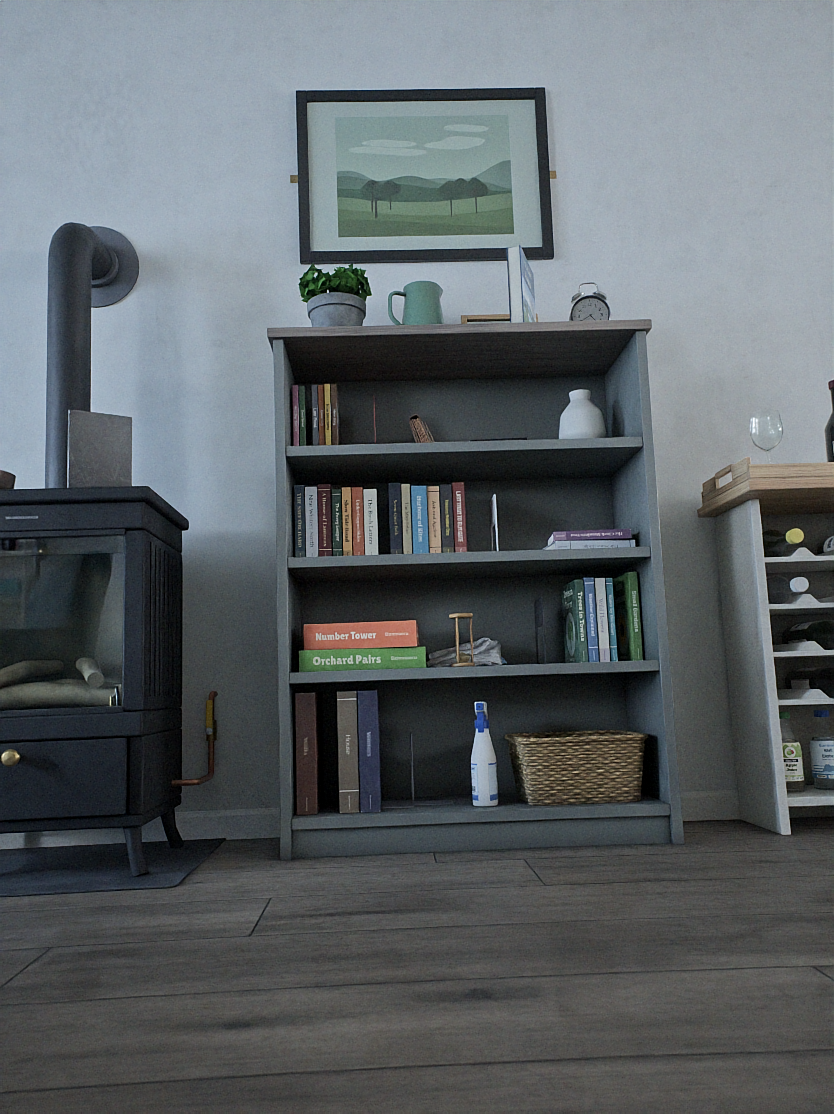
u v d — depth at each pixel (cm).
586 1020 96.1
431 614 230.4
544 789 199.8
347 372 231.3
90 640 214.4
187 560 232.8
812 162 253.8
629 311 246.1
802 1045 88.5
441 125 251.0
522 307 213.5
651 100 255.0
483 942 125.8
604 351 223.3
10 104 248.7
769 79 256.9
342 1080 83.6
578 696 228.7
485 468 222.9
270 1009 102.7
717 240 249.8
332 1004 103.5
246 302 243.0
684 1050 87.8
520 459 215.3
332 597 230.2
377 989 108.0
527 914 140.1
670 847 191.6
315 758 200.2
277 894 160.1
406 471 223.1
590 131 253.1
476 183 248.9
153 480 235.5
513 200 248.6
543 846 195.4
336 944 127.4
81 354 215.8
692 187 251.7
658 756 203.5
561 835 195.8
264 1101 80.1
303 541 214.2
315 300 220.0
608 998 102.4
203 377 239.8
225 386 239.6
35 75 250.1
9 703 193.0
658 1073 83.0
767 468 206.7
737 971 110.6
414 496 216.5
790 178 252.9
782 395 244.1
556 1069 84.4
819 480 204.5
